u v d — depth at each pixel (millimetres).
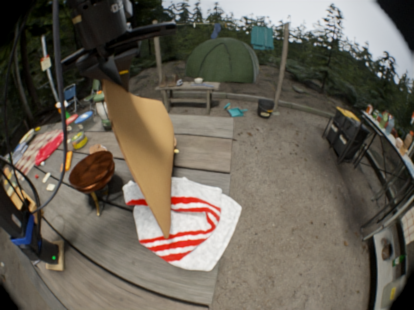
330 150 1580
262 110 2041
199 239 224
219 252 223
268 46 1565
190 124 549
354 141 1158
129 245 237
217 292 656
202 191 290
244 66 3359
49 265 142
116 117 140
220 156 416
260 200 1130
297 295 546
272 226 959
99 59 110
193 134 502
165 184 213
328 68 2686
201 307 160
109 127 544
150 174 181
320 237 819
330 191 1110
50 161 430
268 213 1037
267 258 791
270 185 1233
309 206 1038
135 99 225
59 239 210
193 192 270
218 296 634
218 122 556
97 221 267
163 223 177
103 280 173
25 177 109
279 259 771
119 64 121
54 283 119
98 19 61
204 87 1905
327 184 1182
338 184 1163
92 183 231
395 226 493
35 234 121
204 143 461
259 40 1528
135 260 217
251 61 3281
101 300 140
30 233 103
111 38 90
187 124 550
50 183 339
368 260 477
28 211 118
